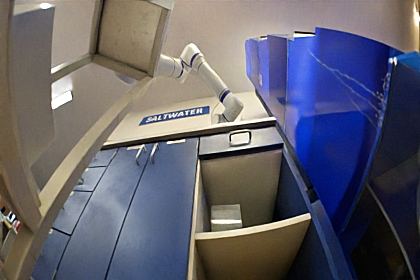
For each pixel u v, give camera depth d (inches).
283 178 26.76
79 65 20.60
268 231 17.08
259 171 28.47
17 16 2.38
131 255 15.29
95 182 25.54
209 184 29.66
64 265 12.73
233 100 44.46
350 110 13.27
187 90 104.66
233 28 88.61
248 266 20.87
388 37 73.83
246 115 80.16
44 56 5.45
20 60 3.58
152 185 23.79
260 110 82.36
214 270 21.21
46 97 6.58
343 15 77.13
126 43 24.42
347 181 14.27
